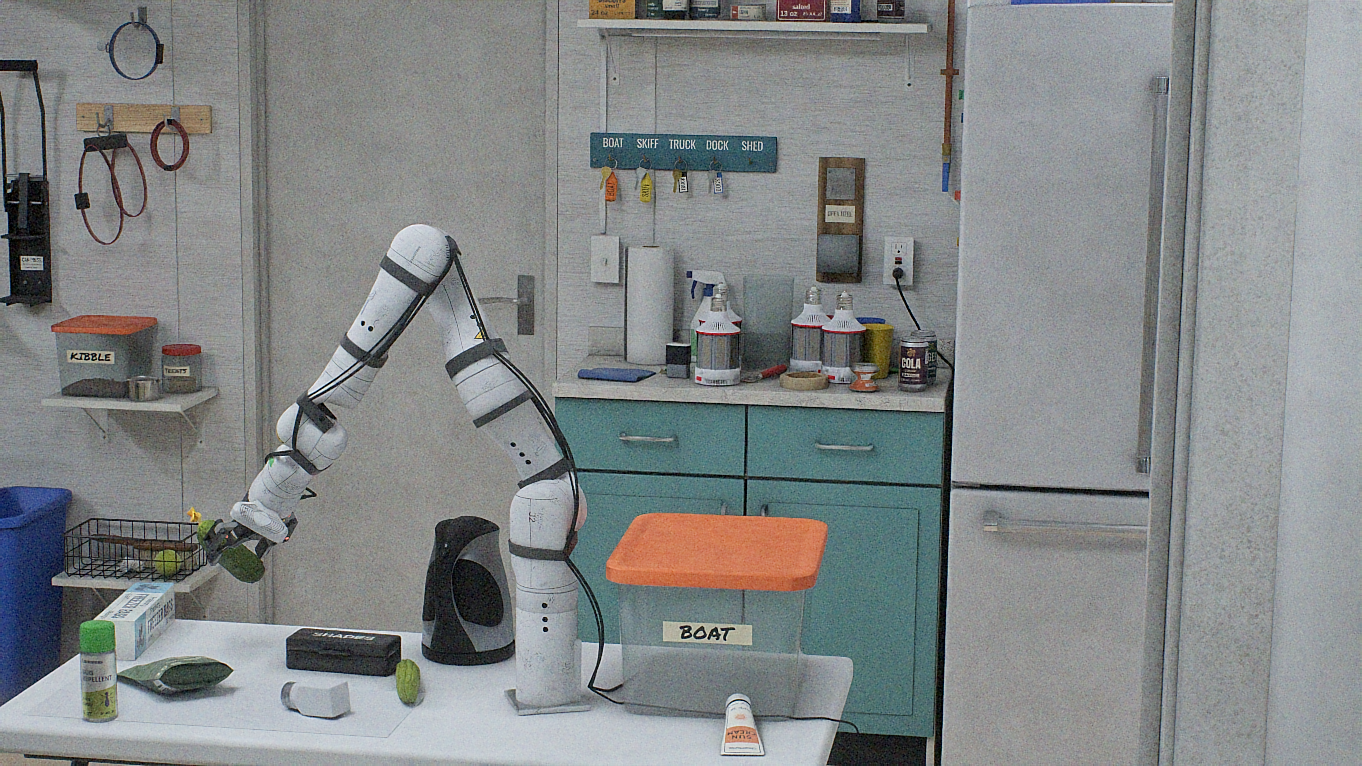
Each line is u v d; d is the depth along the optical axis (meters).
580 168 5.826
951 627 5.013
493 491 6.078
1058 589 4.964
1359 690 1.371
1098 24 4.762
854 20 5.473
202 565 6.093
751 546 3.620
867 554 5.432
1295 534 1.362
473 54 5.899
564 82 5.797
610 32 5.759
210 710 3.505
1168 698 1.389
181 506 6.133
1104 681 4.981
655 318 5.716
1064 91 4.794
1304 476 1.356
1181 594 1.378
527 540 3.486
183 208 6.000
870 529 5.421
